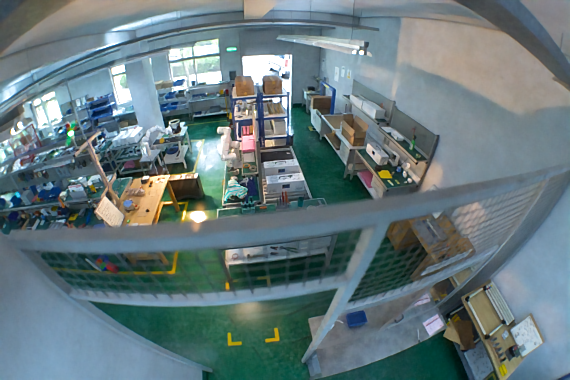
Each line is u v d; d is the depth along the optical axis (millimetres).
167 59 6185
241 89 3469
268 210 2726
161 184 3187
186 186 3866
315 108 5809
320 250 2897
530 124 1251
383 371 1777
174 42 5844
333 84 6347
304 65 7196
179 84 6301
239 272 2884
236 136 3896
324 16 3978
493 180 511
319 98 5641
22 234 311
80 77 2751
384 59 3624
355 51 1685
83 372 429
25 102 2460
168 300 550
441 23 2048
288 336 2203
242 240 399
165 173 4734
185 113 7508
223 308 2455
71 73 5201
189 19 3555
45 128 5634
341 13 3786
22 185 2063
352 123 4499
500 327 1318
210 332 2192
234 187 2948
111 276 2600
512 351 1027
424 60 2627
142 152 4519
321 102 5723
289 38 4131
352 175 4405
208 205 3926
